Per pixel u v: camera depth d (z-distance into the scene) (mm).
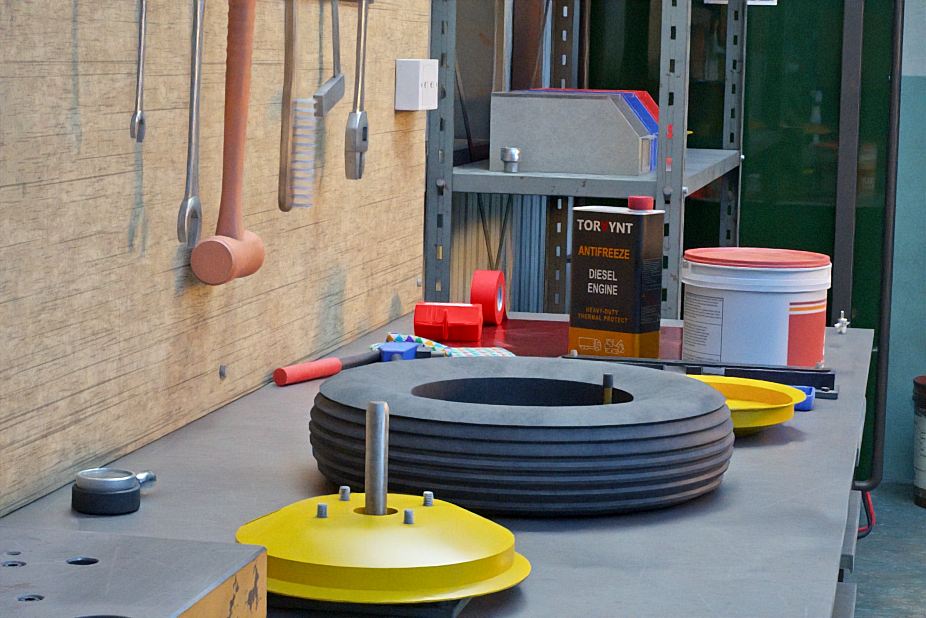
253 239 2309
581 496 1846
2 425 1806
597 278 2815
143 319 2132
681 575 1673
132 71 2067
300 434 2241
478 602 1578
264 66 2488
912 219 6479
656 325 2825
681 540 1794
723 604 1587
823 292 2740
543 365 2149
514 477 1838
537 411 1858
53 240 1896
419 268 3335
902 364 6534
